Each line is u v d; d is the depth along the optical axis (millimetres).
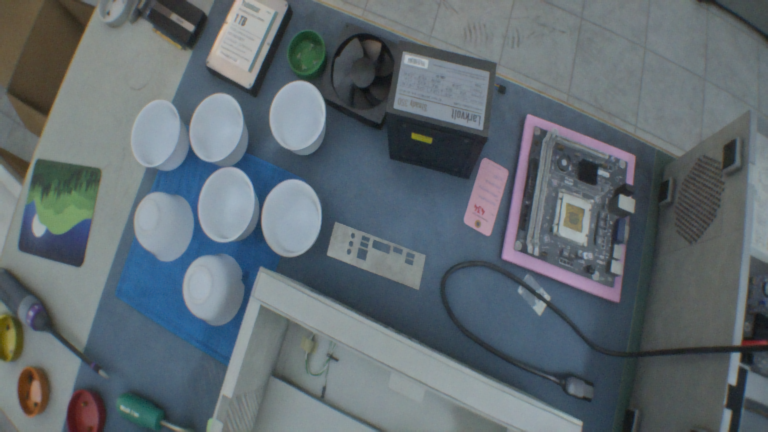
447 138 531
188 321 603
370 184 644
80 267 625
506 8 1597
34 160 667
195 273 553
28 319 572
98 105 686
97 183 653
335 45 696
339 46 669
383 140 659
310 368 587
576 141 625
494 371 583
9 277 594
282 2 686
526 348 589
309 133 656
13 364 591
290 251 589
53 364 592
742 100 1506
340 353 590
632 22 1580
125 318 606
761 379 547
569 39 1565
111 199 649
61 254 628
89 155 666
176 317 605
